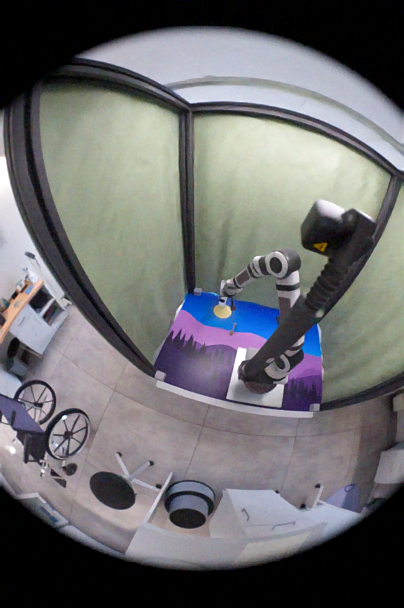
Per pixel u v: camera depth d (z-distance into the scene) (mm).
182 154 416
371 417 762
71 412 740
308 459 711
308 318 201
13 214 754
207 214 635
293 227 555
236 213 593
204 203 601
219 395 609
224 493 550
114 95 86
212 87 521
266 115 239
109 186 237
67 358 1385
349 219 105
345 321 570
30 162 55
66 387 1150
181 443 963
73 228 205
